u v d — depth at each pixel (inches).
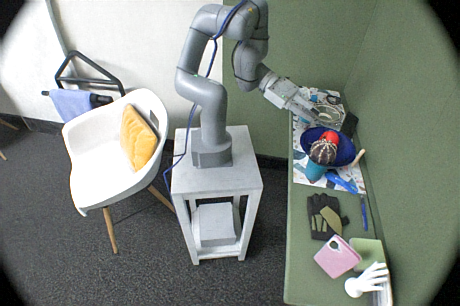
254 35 24.58
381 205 26.43
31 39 48.54
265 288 46.04
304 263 22.57
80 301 42.24
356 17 35.99
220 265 49.29
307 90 45.69
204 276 47.56
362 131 35.25
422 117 21.01
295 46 42.34
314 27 39.01
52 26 45.23
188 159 30.42
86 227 54.16
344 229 25.16
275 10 38.38
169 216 57.33
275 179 66.34
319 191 28.87
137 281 46.16
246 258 50.48
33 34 47.38
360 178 30.33
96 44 50.25
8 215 54.46
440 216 16.51
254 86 29.73
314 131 35.69
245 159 30.65
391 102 27.51
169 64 50.86
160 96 58.24
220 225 45.67
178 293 44.94
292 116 39.98
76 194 42.07
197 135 29.47
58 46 49.08
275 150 63.93
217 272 48.22
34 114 70.86
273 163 66.50
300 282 21.26
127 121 44.06
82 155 48.25
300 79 47.09
